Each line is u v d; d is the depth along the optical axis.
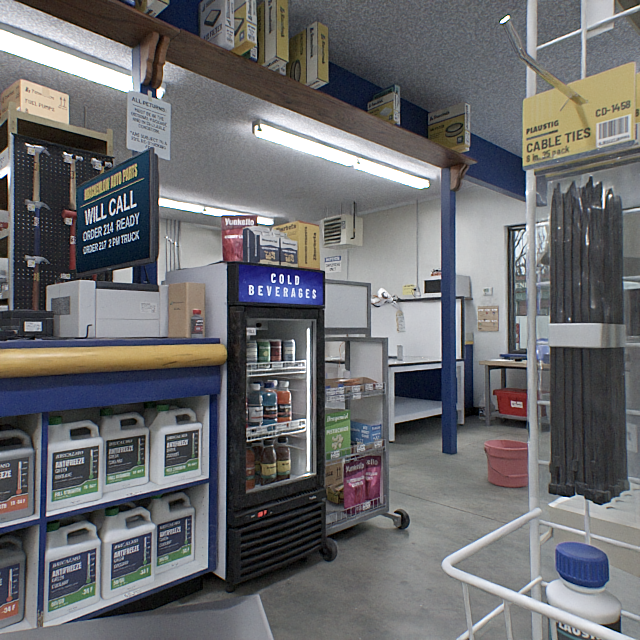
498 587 0.308
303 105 3.176
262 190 6.487
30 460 1.623
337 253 8.006
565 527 0.433
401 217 7.129
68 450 1.702
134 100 2.464
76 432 1.943
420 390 6.174
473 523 2.804
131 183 2.059
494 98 3.936
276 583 2.146
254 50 2.681
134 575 1.850
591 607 0.343
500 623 1.868
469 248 6.376
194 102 3.993
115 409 2.044
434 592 2.077
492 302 6.149
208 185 6.269
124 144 4.903
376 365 2.823
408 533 2.663
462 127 3.919
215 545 2.038
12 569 1.649
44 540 1.620
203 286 2.063
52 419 1.700
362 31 3.051
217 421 2.086
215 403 2.044
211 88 3.762
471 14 2.900
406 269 7.056
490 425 5.606
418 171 5.718
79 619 1.690
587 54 3.335
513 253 6.106
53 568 1.673
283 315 2.172
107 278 3.434
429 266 6.790
